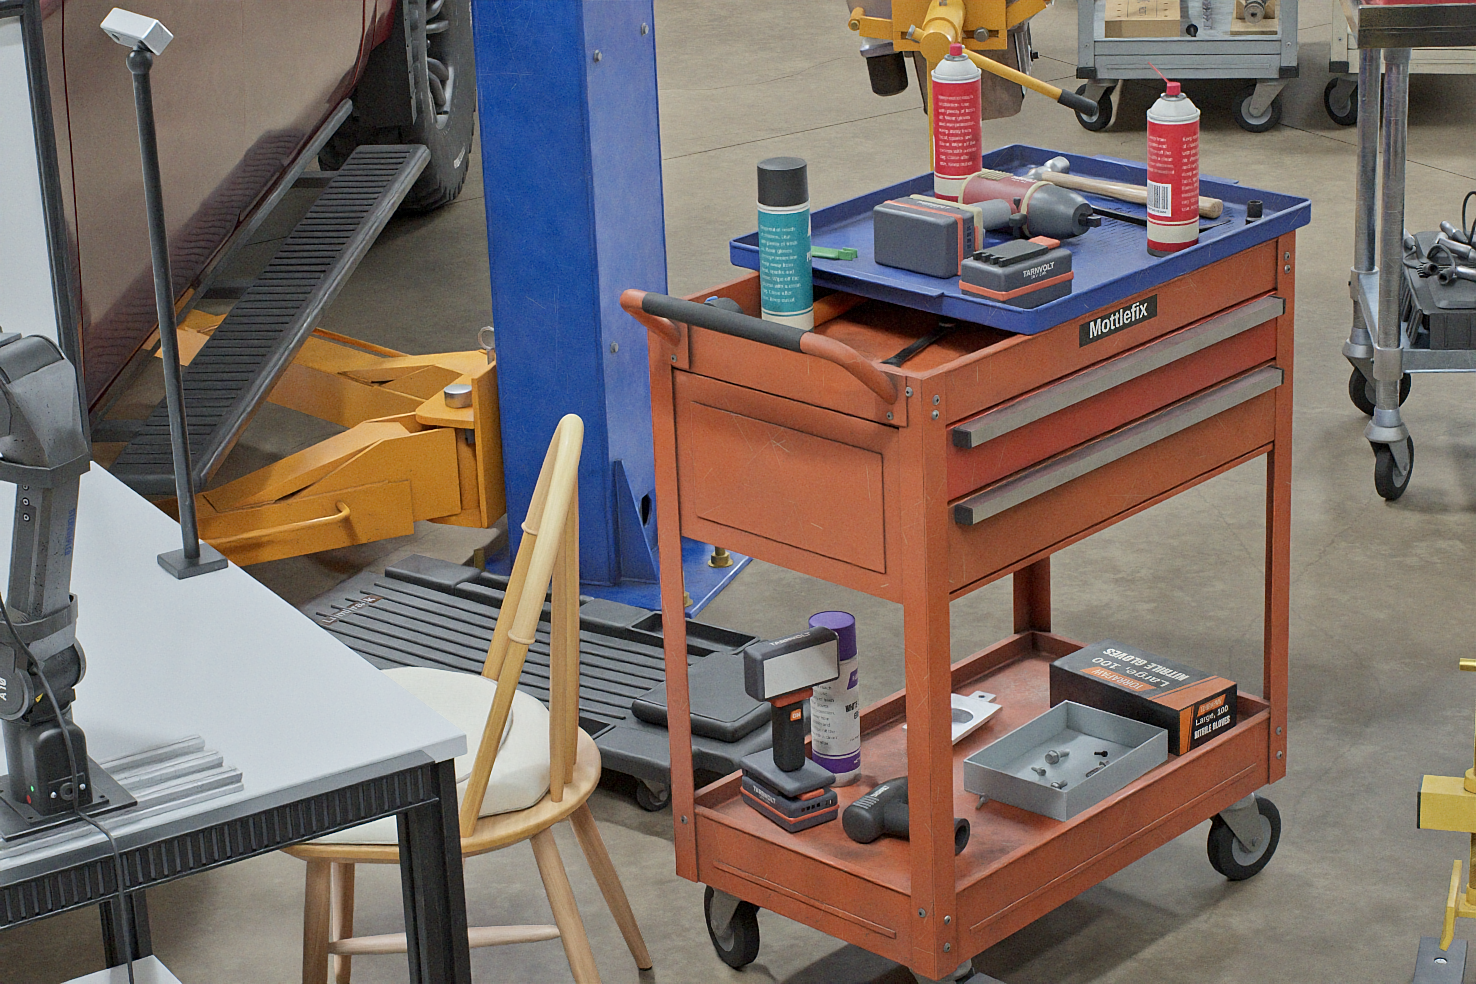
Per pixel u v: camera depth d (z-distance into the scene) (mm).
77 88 5094
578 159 5598
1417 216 7827
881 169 8411
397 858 4037
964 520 4023
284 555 5780
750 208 8129
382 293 7602
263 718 3291
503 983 4580
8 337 2955
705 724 5042
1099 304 4144
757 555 4223
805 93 9176
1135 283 4189
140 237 5492
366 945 4122
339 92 7098
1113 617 5679
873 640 5630
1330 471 6286
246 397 5641
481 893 4832
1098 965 4557
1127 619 5668
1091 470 4219
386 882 4877
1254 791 5035
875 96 9112
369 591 5660
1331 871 4785
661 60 9611
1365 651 5502
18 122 3865
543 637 5475
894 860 4351
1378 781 5049
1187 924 4655
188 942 4730
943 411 3971
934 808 4128
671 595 4354
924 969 4220
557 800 4137
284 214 8255
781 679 4376
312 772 3170
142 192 5485
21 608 2989
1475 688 5348
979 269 4122
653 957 4631
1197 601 5729
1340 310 7191
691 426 4240
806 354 4058
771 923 4709
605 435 5763
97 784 3103
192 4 5752
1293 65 8447
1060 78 9215
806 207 4199
